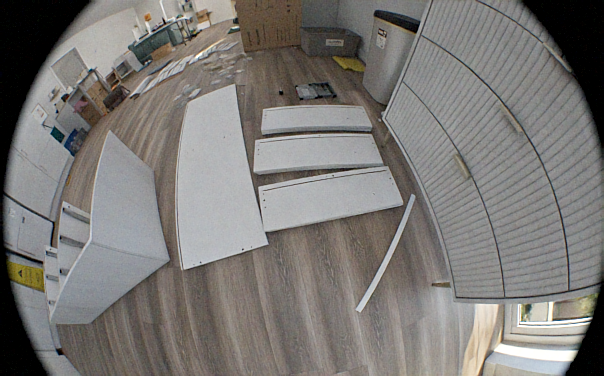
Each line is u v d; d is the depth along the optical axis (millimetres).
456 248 406
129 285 493
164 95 1044
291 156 709
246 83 985
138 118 958
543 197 108
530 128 101
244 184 686
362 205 641
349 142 742
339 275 592
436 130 391
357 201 646
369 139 754
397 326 522
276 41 1188
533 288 120
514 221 195
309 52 1119
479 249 312
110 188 352
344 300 562
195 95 974
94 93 827
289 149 721
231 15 2777
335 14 1110
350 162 704
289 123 777
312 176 719
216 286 567
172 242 615
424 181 515
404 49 509
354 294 569
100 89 964
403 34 432
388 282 581
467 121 270
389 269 597
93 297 317
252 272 590
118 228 350
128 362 363
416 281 578
